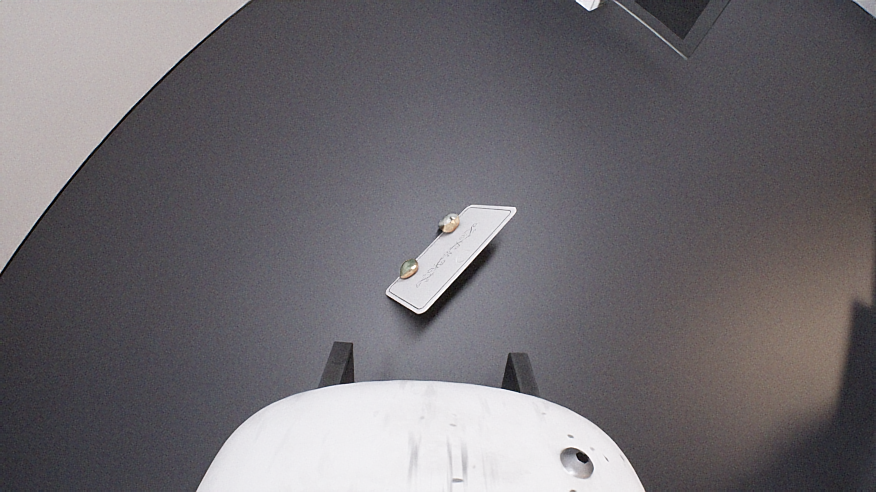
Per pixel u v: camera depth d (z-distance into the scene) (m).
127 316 0.155
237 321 0.159
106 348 0.148
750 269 0.179
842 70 0.258
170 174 0.182
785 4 0.286
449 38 0.223
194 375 0.148
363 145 0.193
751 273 0.179
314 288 0.166
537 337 0.163
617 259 0.178
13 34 0.114
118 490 0.126
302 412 0.051
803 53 0.258
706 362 0.161
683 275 0.176
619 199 0.189
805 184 0.203
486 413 0.051
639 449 0.146
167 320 0.156
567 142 0.200
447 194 0.185
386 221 0.179
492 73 0.214
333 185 0.184
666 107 0.215
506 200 0.186
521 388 0.077
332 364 0.079
